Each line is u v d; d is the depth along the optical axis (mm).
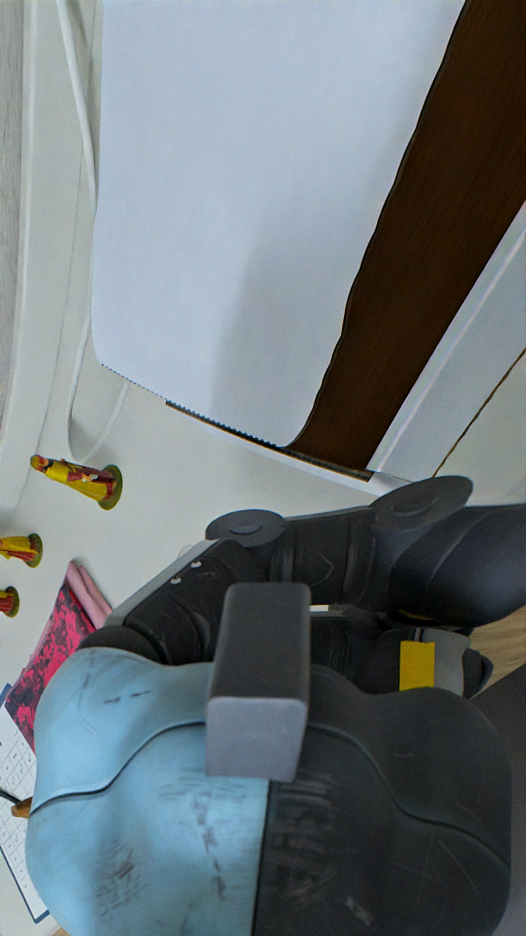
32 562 657
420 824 99
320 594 146
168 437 482
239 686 74
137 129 307
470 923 99
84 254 522
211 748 82
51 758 118
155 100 299
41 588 664
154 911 97
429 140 362
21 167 505
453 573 127
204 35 282
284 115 262
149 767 96
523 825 1024
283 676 73
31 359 550
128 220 316
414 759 99
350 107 248
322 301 254
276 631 79
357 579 140
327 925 90
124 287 323
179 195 294
